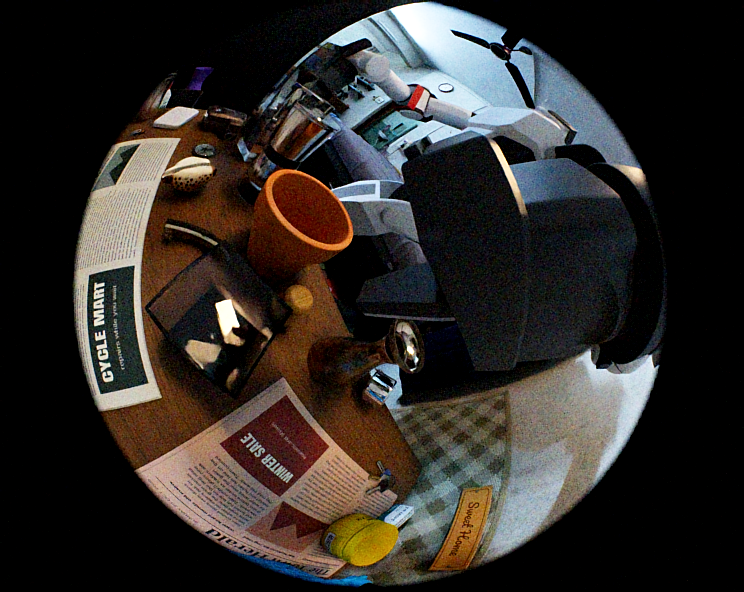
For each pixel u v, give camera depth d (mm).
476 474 189
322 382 192
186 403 78
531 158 186
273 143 154
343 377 181
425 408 519
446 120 377
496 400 375
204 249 142
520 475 124
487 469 186
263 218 127
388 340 149
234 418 107
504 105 1037
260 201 125
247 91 302
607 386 104
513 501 77
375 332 1207
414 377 598
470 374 479
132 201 53
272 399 146
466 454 258
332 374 182
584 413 121
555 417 185
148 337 69
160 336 81
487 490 132
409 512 130
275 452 116
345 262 1233
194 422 75
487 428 300
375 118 2406
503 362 69
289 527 56
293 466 119
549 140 133
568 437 112
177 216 116
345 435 186
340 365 178
